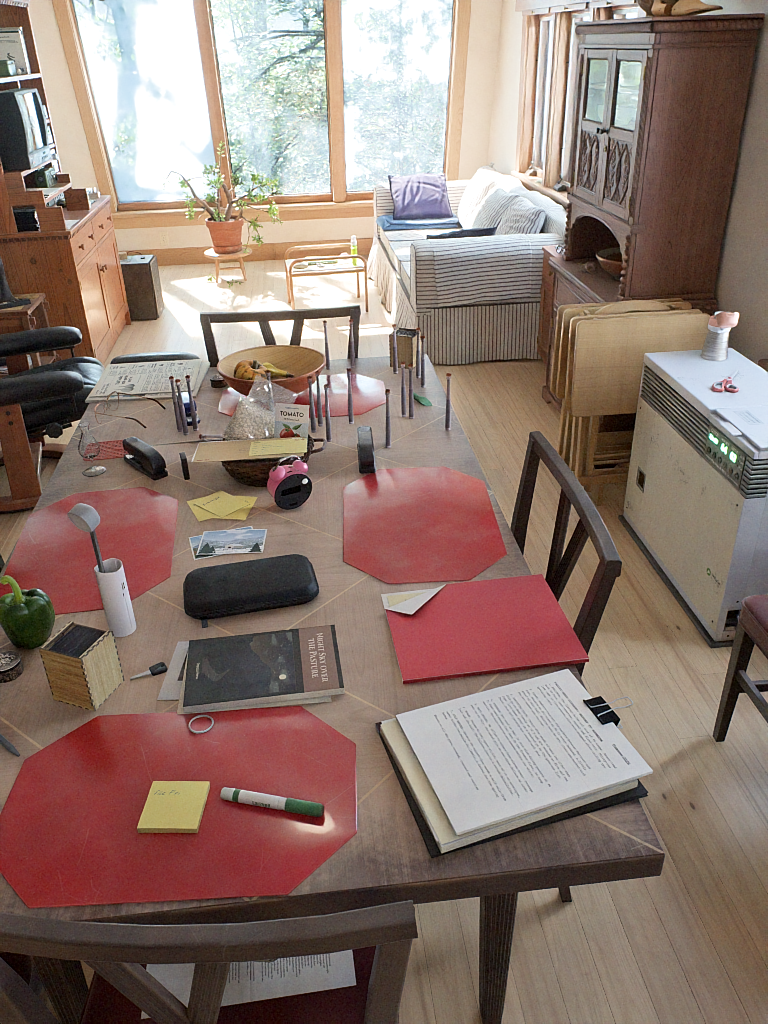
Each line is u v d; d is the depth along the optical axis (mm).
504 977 1470
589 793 1058
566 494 1564
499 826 1021
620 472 3261
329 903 977
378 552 1602
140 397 2333
